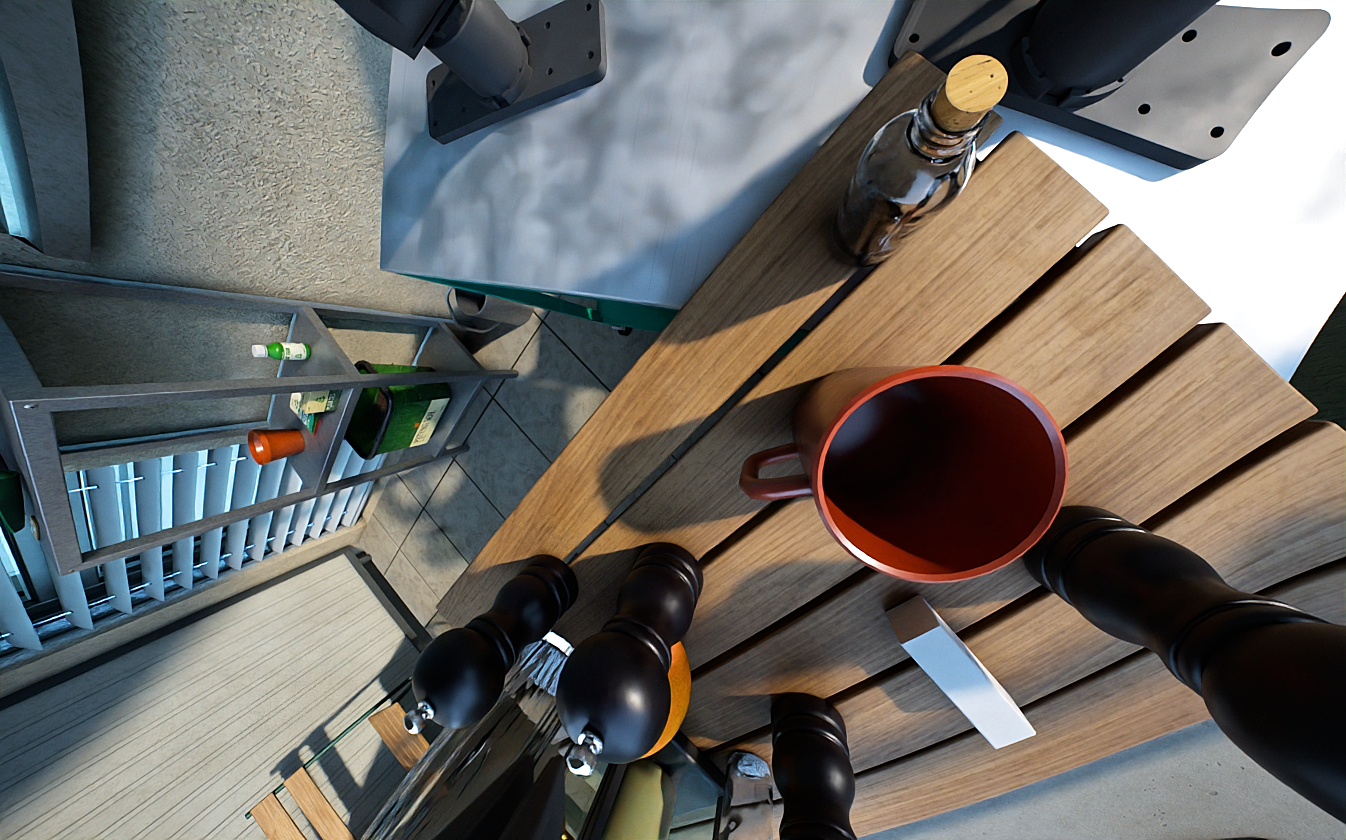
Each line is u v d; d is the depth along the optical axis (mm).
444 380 871
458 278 304
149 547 521
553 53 229
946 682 162
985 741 184
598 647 139
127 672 880
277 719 1048
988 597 172
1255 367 121
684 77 215
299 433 758
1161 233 154
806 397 171
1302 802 156
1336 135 128
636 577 195
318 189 575
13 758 716
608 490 238
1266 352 147
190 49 354
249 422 787
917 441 167
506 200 273
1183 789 172
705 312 196
